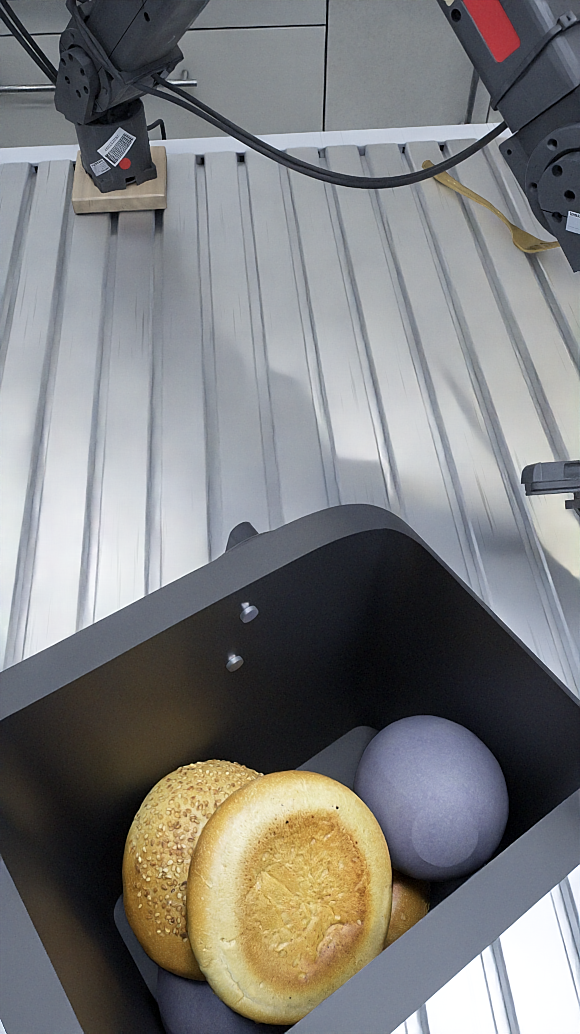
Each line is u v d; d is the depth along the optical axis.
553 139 0.390
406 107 1.435
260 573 0.245
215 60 1.350
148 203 0.711
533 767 0.292
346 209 0.718
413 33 1.335
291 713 0.348
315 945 0.255
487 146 0.783
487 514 0.518
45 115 1.407
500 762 0.314
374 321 0.629
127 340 0.617
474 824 0.280
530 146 0.407
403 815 0.283
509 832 0.341
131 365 0.601
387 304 0.641
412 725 0.309
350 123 1.452
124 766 0.280
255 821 0.257
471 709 0.313
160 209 0.740
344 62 1.365
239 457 0.547
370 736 0.421
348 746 0.418
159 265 0.691
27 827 0.251
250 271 0.685
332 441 0.557
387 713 0.399
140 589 0.486
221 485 0.533
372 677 0.375
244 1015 0.247
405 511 0.520
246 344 0.614
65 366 0.601
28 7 1.269
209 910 0.248
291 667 0.310
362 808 0.274
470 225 0.723
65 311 0.638
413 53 1.360
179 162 0.764
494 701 0.293
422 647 0.324
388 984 0.178
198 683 0.269
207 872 0.251
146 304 0.642
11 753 0.226
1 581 0.490
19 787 0.240
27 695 0.216
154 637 0.230
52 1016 0.170
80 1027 0.170
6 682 0.218
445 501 0.524
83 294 0.650
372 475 0.537
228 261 0.674
